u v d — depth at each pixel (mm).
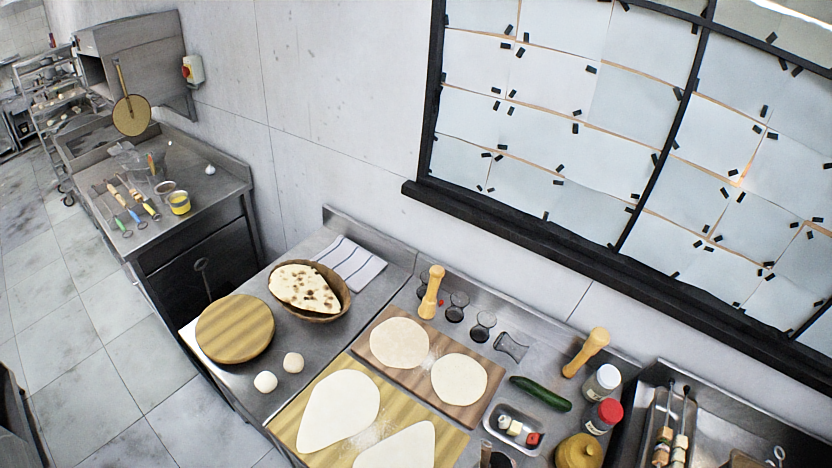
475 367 849
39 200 3230
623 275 666
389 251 1213
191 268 1661
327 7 927
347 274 1189
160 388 1633
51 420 1383
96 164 1991
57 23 3917
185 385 1658
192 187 1702
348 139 1135
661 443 496
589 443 584
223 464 1324
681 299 573
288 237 1747
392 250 1199
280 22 1080
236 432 1459
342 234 1360
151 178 1592
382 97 961
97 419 1440
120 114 1446
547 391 749
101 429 1397
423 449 686
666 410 596
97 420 1435
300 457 692
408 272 1191
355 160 1159
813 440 290
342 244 1304
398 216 1144
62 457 1227
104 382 1627
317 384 846
